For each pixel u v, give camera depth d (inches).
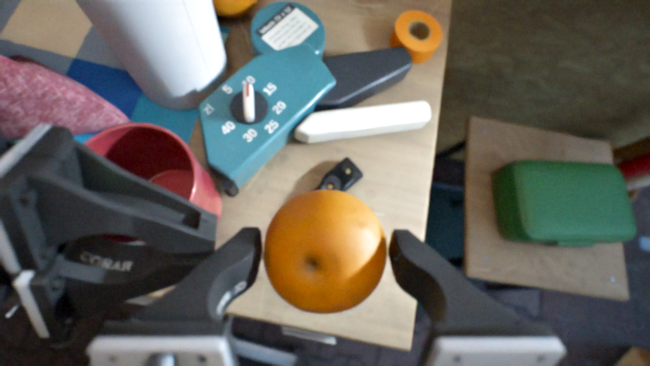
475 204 23.09
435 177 52.01
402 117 12.78
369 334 11.70
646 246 53.42
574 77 30.69
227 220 12.11
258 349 37.23
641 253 53.22
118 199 5.85
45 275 5.39
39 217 4.91
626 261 52.47
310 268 6.28
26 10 13.24
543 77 31.50
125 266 6.46
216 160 10.98
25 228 4.63
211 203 10.30
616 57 27.61
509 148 24.71
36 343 39.18
